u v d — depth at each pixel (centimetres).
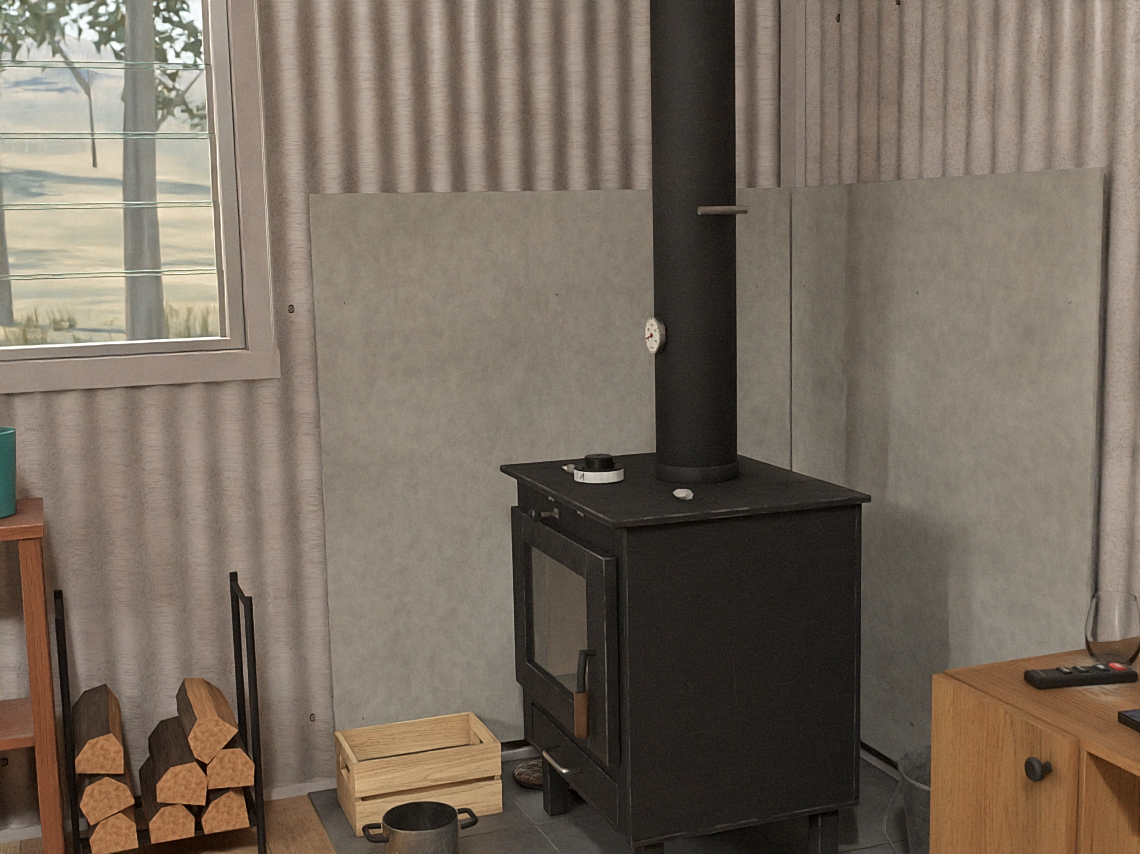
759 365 321.8
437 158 294.2
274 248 283.8
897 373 284.2
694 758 237.1
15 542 274.2
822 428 313.5
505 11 294.9
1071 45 236.6
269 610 294.4
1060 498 240.6
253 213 281.1
